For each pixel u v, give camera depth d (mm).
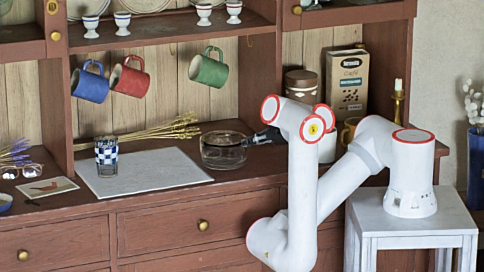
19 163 3687
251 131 4002
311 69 4173
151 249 3605
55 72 3607
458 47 4400
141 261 3610
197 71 3757
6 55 3426
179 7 3921
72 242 3499
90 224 3505
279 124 3321
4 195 3466
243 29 3703
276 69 3787
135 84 3612
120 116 3959
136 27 3710
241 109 4085
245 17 3820
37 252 3467
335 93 4051
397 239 3420
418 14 4294
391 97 3855
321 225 3807
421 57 4353
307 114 3243
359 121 3852
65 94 3550
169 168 3704
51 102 3699
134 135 3866
